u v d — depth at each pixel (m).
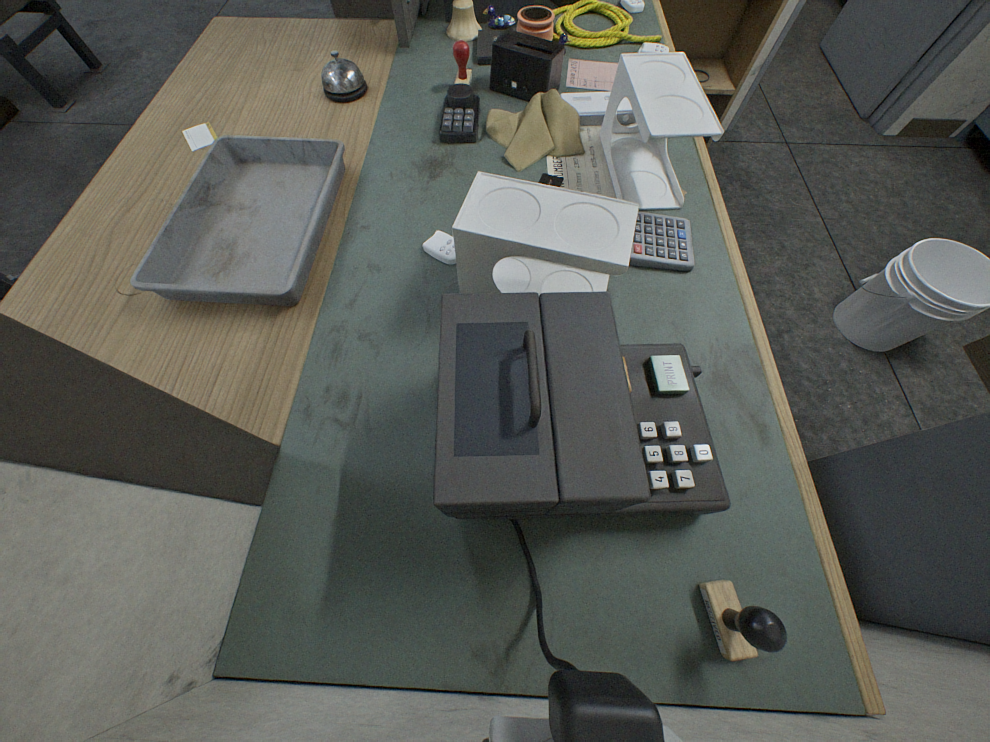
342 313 0.522
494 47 0.696
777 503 0.412
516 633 0.361
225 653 0.354
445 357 0.320
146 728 0.258
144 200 0.621
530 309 0.342
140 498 0.271
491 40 0.811
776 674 0.347
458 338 0.328
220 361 0.490
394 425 0.452
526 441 0.287
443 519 0.406
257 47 0.831
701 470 0.374
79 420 0.226
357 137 0.692
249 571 0.384
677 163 0.659
